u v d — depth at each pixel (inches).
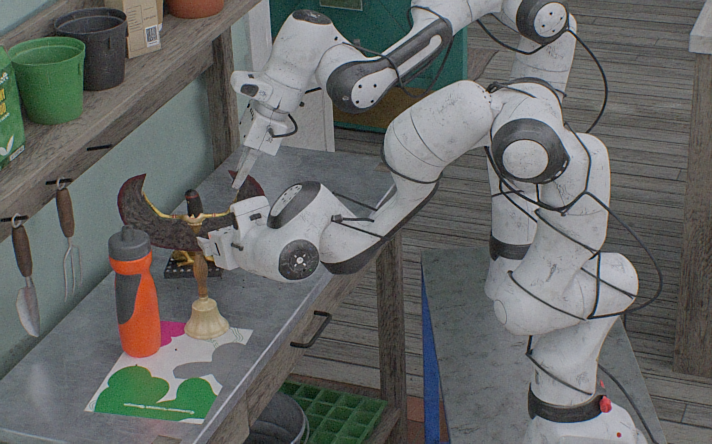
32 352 106.29
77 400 100.74
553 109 91.20
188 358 104.70
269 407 127.40
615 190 196.92
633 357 114.81
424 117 91.52
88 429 97.73
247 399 106.29
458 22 107.32
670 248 182.66
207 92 132.34
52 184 107.11
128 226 101.45
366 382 159.91
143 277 102.28
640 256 181.24
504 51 242.09
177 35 113.93
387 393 140.56
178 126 130.24
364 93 103.40
